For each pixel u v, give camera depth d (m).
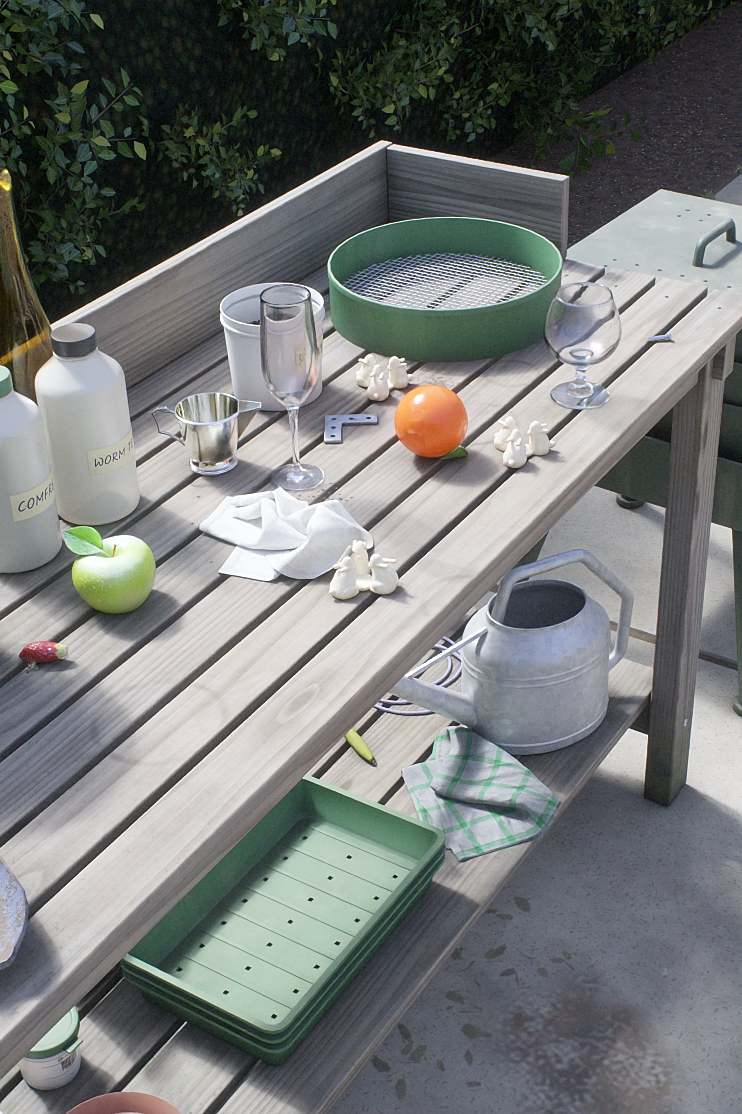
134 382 1.971
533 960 2.273
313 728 1.417
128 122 3.404
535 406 1.897
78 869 1.294
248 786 1.356
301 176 4.094
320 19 3.886
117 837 1.328
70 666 1.504
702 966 2.254
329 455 1.816
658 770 2.496
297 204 2.161
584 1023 2.174
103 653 1.519
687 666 2.397
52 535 1.640
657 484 2.661
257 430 1.877
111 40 3.338
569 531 3.195
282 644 1.522
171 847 1.298
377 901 2.052
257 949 1.991
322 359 2.017
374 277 2.221
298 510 1.694
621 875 2.405
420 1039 2.164
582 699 2.308
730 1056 2.124
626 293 2.151
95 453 1.657
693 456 2.186
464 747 2.309
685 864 2.420
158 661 1.506
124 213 3.523
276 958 1.977
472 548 1.648
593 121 4.833
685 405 2.155
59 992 1.186
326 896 2.062
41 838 1.312
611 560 3.105
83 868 1.299
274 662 1.499
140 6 3.393
